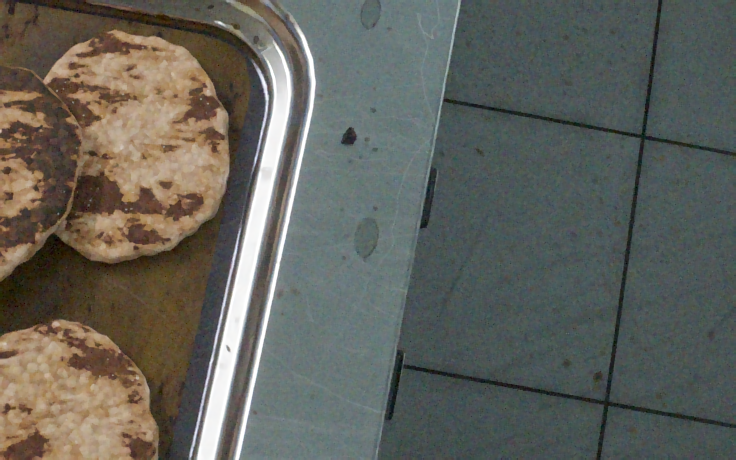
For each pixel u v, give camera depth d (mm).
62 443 747
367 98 795
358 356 753
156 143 797
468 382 1673
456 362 1680
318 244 770
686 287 1715
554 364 1682
